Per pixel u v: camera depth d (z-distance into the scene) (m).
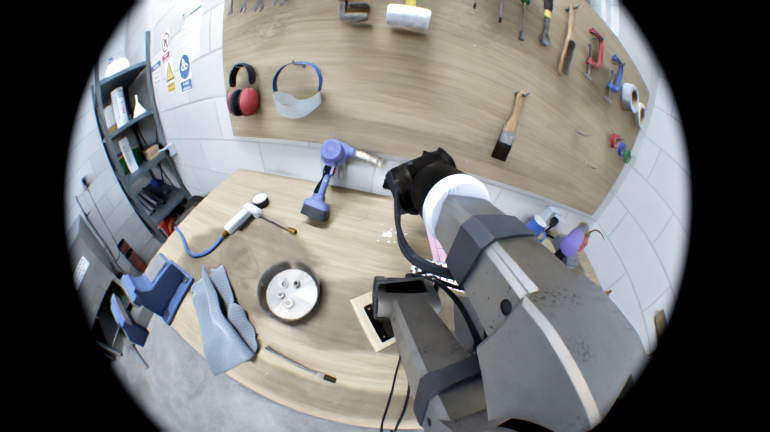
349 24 0.326
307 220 0.544
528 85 0.334
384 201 0.666
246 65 0.369
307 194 0.639
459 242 0.083
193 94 0.469
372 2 0.279
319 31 0.340
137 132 0.604
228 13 0.234
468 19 0.269
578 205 0.521
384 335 0.308
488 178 0.556
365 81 0.430
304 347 0.276
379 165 0.542
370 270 0.446
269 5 0.267
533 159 0.469
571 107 0.313
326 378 0.230
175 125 0.580
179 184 0.869
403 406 0.202
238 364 0.201
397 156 0.588
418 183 0.158
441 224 0.115
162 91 0.423
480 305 0.062
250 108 0.447
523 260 0.054
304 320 0.321
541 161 0.464
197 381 0.378
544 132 0.402
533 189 0.539
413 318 0.169
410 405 0.203
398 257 0.487
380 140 0.540
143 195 0.746
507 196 0.606
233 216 0.498
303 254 0.450
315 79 0.436
